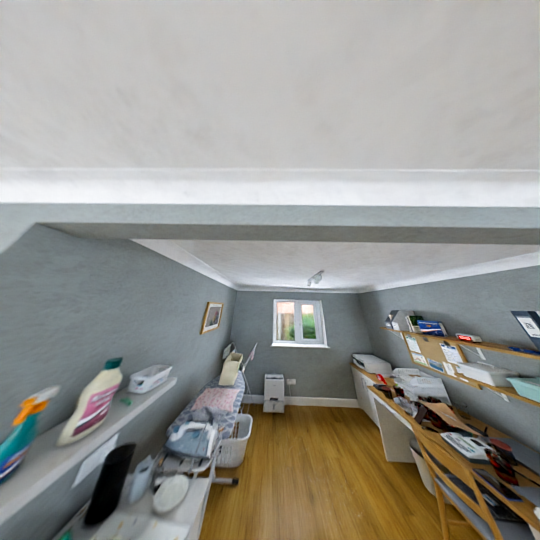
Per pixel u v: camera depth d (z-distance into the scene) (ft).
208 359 5.965
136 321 2.717
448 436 3.419
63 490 1.810
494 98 0.921
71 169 1.481
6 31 0.735
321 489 4.045
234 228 1.547
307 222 1.469
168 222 1.493
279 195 1.599
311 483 4.177
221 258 4.189
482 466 2.896
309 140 1.179
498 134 1.107
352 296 10.209
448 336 4.822
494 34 0.709
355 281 7.156
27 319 1.500
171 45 0.763
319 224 1.454
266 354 8.626
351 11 0.663
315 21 0.689
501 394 3.807
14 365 1.433
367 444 5.428
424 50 0.758
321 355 8.567
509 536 2.475
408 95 0.918
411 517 3.543
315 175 1.466
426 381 5.041
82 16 0.691
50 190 1.656
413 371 5.801
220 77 0.865
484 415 4.094
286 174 1.465
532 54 0.762
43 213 1.580
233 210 1.565
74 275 1.846
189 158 1.349
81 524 1.797
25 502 1.120
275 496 3.870
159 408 3.364
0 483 1.148
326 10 0.663
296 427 6.114
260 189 1.586
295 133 1.134
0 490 1.121
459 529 3.368
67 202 1.641
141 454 2.921
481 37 0.718
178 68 0.836
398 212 1.519
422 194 1.559
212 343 6.323
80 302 1.912
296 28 0.707
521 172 1.385
